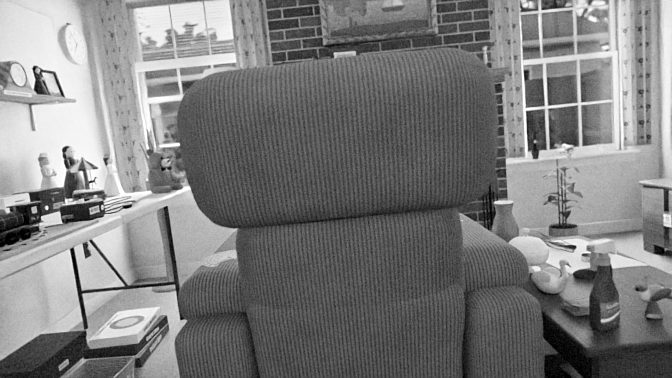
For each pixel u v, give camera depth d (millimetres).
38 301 2431
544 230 3527
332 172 885
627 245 3178
